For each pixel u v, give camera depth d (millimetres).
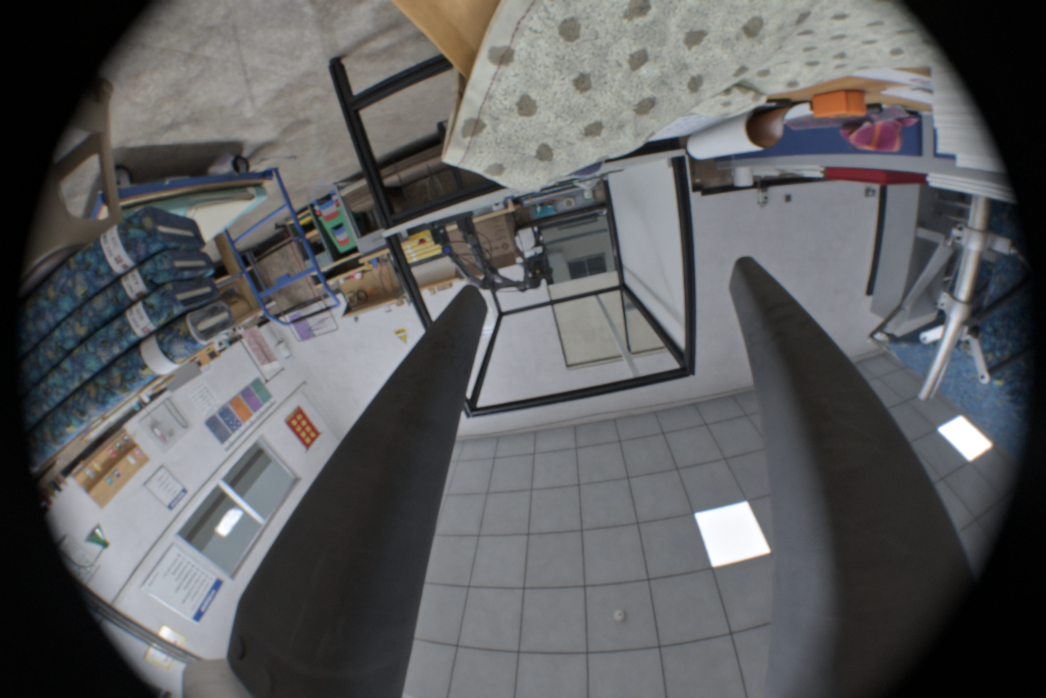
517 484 3631
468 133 125
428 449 56
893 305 1432
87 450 1234
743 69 102
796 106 272
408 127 1712
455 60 106
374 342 3861
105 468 1376
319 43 604
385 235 1020
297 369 4266
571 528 2915
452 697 1645
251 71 557
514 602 2352
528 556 2751
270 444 3541
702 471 3006
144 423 1904
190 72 400
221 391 2942
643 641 1780
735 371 3632
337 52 690
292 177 1665
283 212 2409
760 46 85
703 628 1706
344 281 3387
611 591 2232
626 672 1604
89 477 1189
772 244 2775
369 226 3059
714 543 2285
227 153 920
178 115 512
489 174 154
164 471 1999
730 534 2295
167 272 353
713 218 2741
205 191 832
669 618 1874
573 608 2186
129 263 301
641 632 1849
